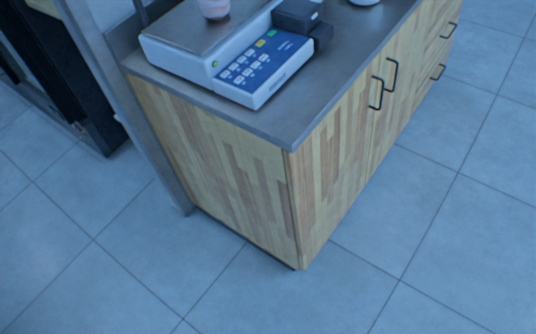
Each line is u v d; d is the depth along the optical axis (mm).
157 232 1704
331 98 877
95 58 1034
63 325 1483
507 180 1633
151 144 1355
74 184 1936
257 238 1457
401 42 1174
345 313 1392
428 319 1335
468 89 1995
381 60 1089
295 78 934
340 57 962
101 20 994
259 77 868
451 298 1368
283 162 894
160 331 1431
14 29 1339
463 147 1772
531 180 1616
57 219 1813
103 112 1838
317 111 858
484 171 1678
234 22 911
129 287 1557
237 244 1622
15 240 1767
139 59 1070
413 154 1786
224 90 886
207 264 1582
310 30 953
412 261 1477
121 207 1811
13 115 2363
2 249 1744
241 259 1578
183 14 967
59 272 1635
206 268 1572
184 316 1458
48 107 2059
